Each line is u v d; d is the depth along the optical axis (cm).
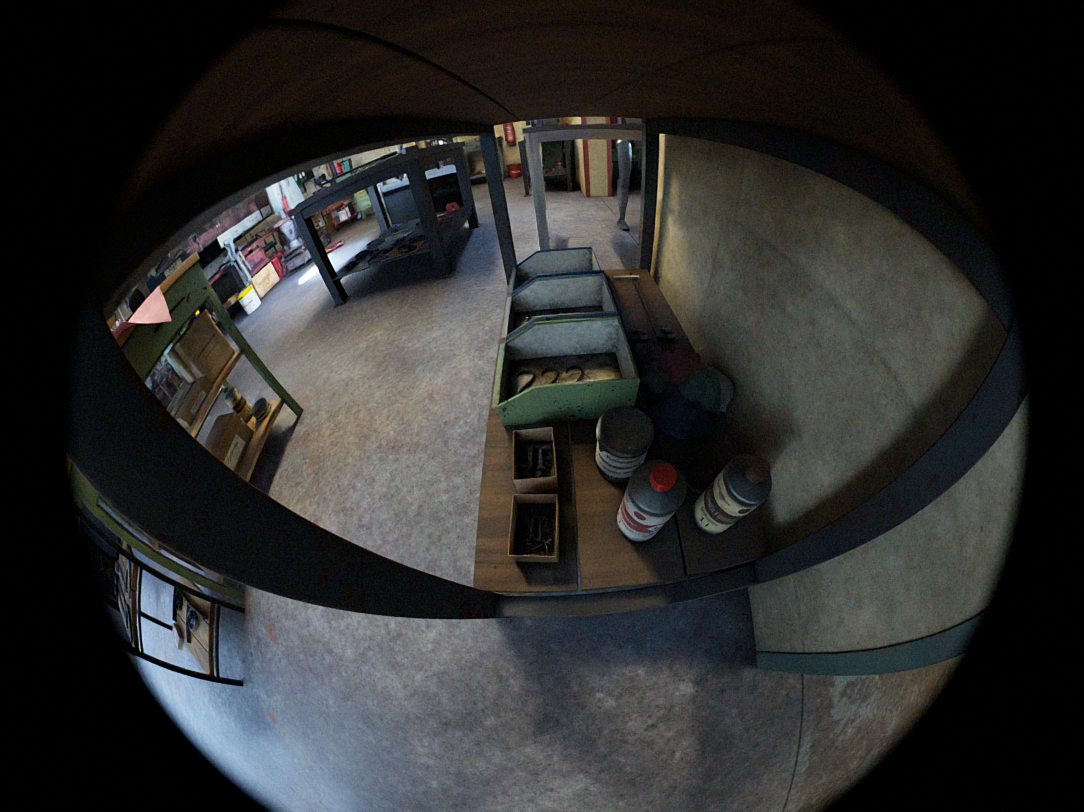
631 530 45.0
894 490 15.4
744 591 54.2
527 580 46.6
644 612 56.2
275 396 120.8
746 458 38.2
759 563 42.1
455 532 73.1
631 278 102.2
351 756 27.9
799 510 40.4
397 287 172.2
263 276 271.2
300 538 11.9
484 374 108.8
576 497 55.6
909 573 12.4
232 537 7.3
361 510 78.3
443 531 73.4
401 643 54.1
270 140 6.7
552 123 242.5
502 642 54.9
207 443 68.3
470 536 72.2
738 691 38.2
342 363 127.2
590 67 12.8
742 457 38.5
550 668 50.3
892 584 14.9
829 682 28.7
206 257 209.7
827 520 32.3
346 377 119.5
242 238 298.3
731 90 12.0
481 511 55.5
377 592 17.6
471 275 164.9
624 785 27.1
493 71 12.2
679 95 20.0
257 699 29.6
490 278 158.7
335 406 108.4
